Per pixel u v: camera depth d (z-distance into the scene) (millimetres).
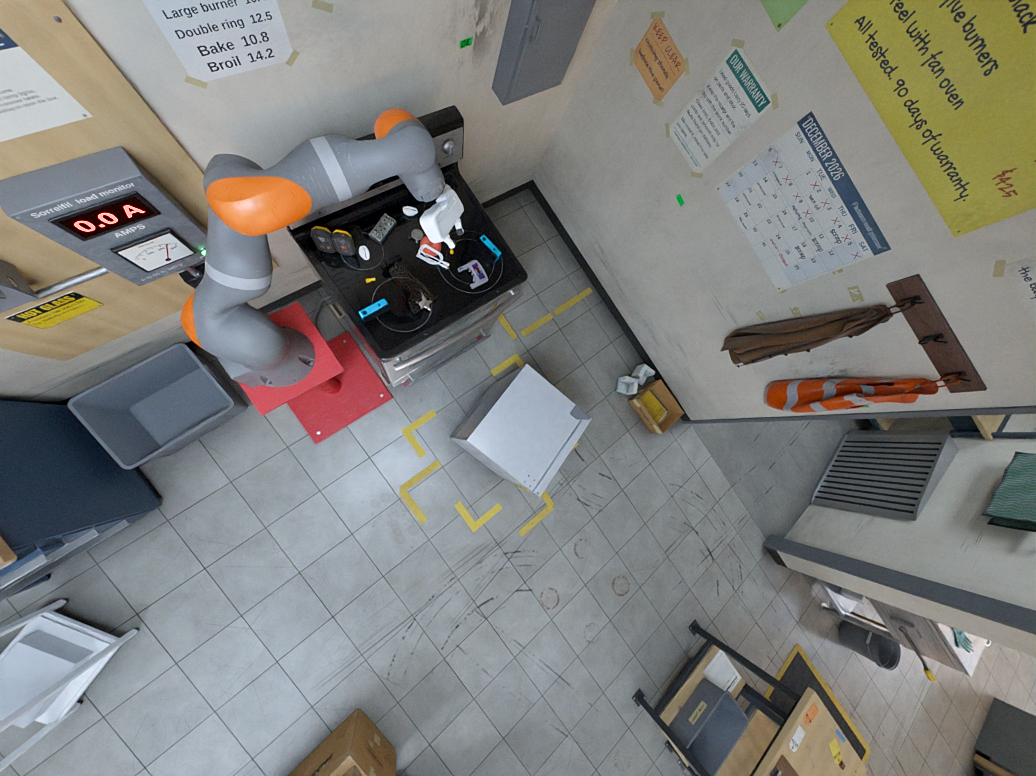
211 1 860
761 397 2282
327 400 2255
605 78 1914
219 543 2002
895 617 2604
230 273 870
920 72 1111
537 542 2543
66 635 1666
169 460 1987
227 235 853
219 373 2092
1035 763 3302
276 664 2003
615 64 1832
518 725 2336
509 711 2332
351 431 2283
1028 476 2365
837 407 1752
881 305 1449
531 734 2352
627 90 1858
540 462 1747
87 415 1709
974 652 2426
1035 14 922
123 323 1574
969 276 1275
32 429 1512
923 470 2886
